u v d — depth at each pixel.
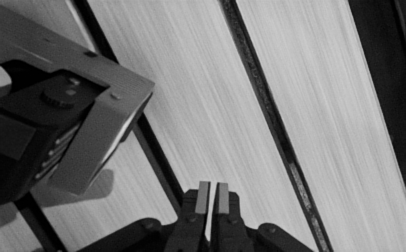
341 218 0.291
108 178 0.241
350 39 0.264
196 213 0.173
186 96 0.243
